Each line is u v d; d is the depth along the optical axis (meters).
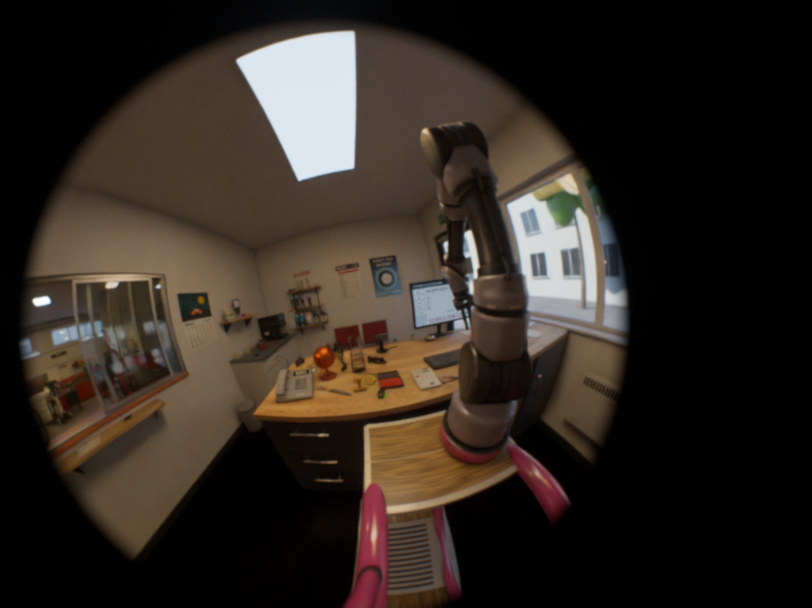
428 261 2.205
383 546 0.067
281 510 0.590
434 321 0.887
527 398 0.370
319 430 0.552
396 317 2.486
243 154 0.635
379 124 0.501
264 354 1.702
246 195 1.131
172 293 0.995
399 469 0.214
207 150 0.461
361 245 2.337
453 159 0.103
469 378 0.184
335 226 2.327
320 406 0.579
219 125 0.319
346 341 2.593
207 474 0.797
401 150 0.742
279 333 2.654
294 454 0.616
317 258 2.482
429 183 1.163
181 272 1.095
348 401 0.577
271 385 1.666
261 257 2.607
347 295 2.534
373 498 0.161
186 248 1.134
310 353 2.832
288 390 0.689
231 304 1.872
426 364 0.681
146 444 0.446
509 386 0.124
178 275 1.060
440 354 0.684
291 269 2.579
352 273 2.451
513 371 0.122
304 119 0.447
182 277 1.110
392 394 0.547
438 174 0.154
